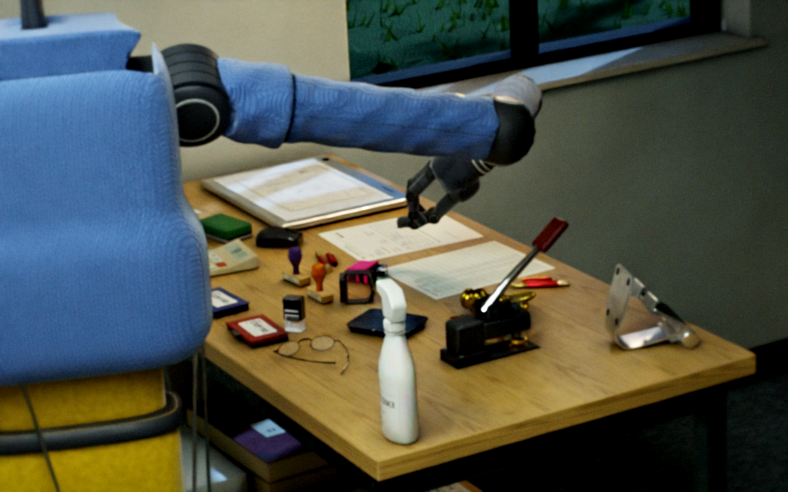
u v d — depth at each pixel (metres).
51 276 3.149
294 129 3.465
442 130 3.567
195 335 3.241
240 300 4.078
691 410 3.768
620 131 5.497
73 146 3.114
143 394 3.326
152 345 3.214
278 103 3.430
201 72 3.390
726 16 5.697
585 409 3.571
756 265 5.842
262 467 4.603
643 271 5.652
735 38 5.635
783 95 5.735
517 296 3.986
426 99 3.567
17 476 3.306
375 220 4.552
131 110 3.117
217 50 4.873
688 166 5.636
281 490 4.617
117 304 3.180
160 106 3.135
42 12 3.339
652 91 5.515
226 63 3.439
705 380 3.686
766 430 5.633
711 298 5.792
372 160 5.151
